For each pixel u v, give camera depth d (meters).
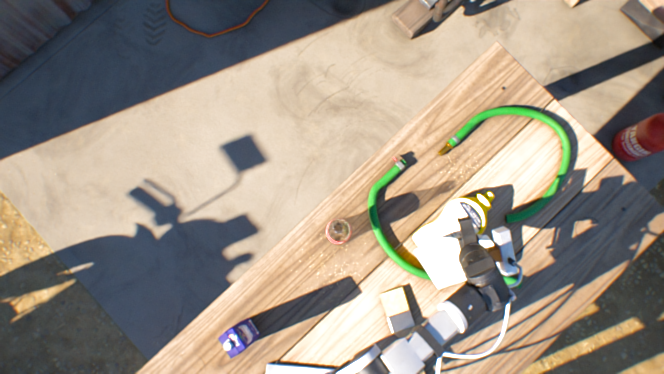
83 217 2.264
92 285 2.230
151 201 2.275
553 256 1.491
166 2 2.376
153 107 2.325
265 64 2.354
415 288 1.477
